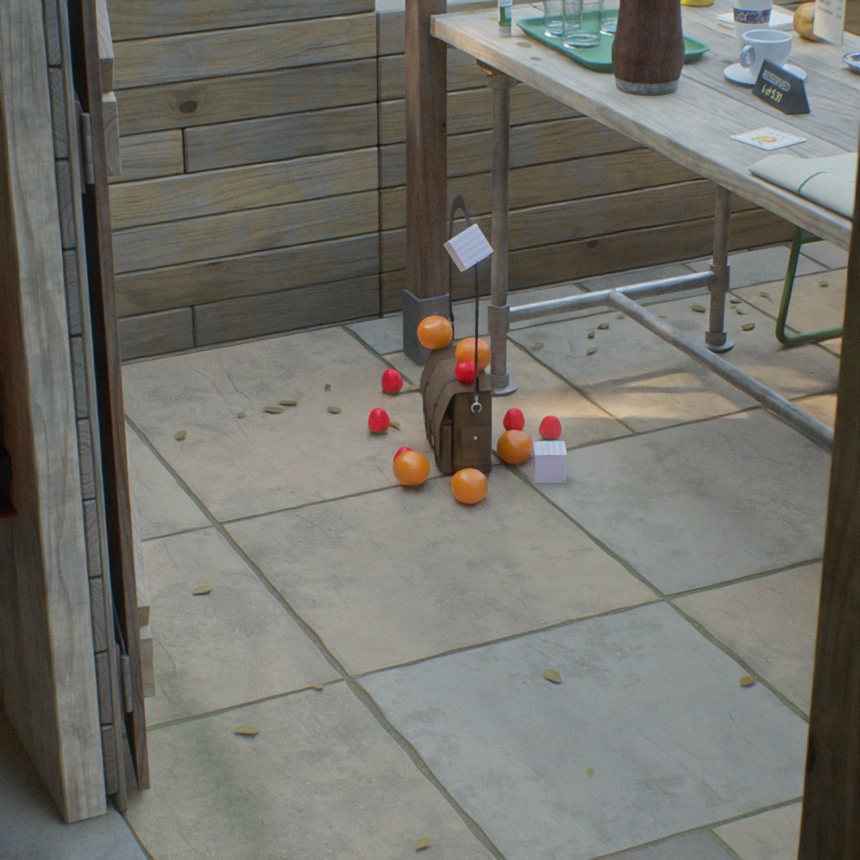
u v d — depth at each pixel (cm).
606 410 440.8
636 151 500.9
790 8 504.2
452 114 475.1
